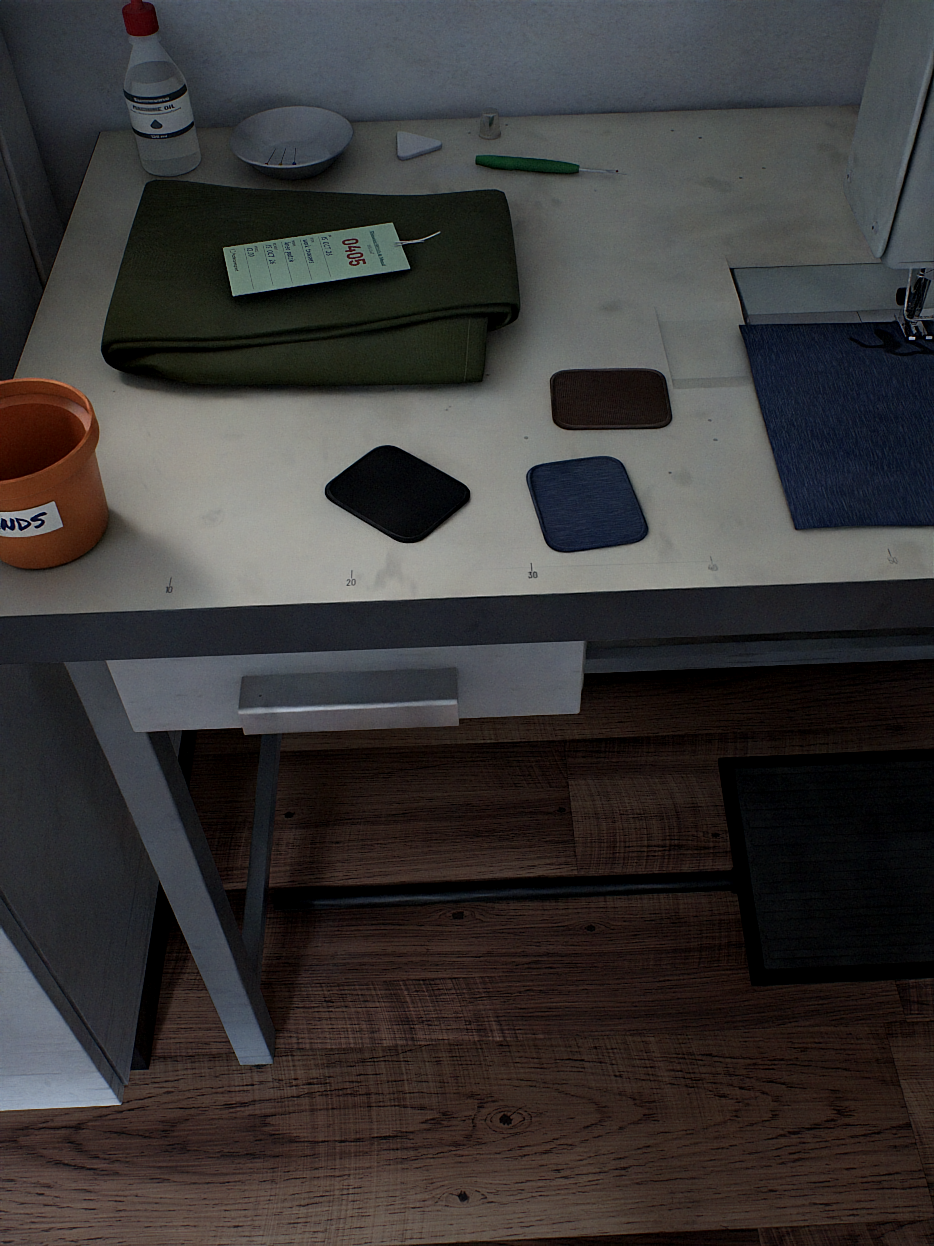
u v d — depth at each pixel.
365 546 0.675
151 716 0.734
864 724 1.521
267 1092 1.226
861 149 0.722
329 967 1.315
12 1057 1.042
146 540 0.681
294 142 0.981
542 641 0.677
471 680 0.720
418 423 0.746
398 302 0.790
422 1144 1.189
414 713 0.699
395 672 0.708
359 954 1.324
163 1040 1.264
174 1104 1.219
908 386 0.758
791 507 0.688
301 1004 1.287
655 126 0.998
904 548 0.667
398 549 0.673
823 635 1.549
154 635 0.660
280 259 0.814
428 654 0.700
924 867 1.270
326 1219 1.145
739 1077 1.228
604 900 1.363
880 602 0.664
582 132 0.993
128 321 0.774
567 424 0.740
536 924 1.345
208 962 1.053
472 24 0.974
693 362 0.789
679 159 0.961
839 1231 1.131
